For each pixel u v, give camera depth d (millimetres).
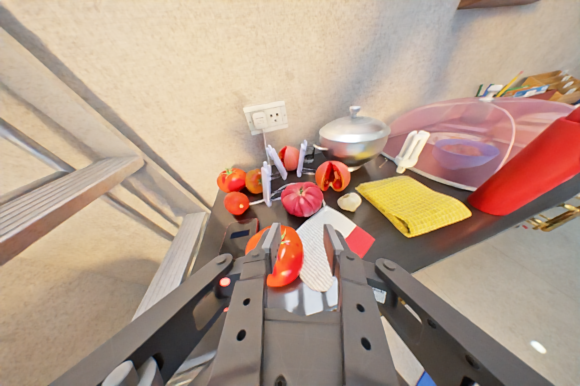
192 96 315
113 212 438
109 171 248
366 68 385
